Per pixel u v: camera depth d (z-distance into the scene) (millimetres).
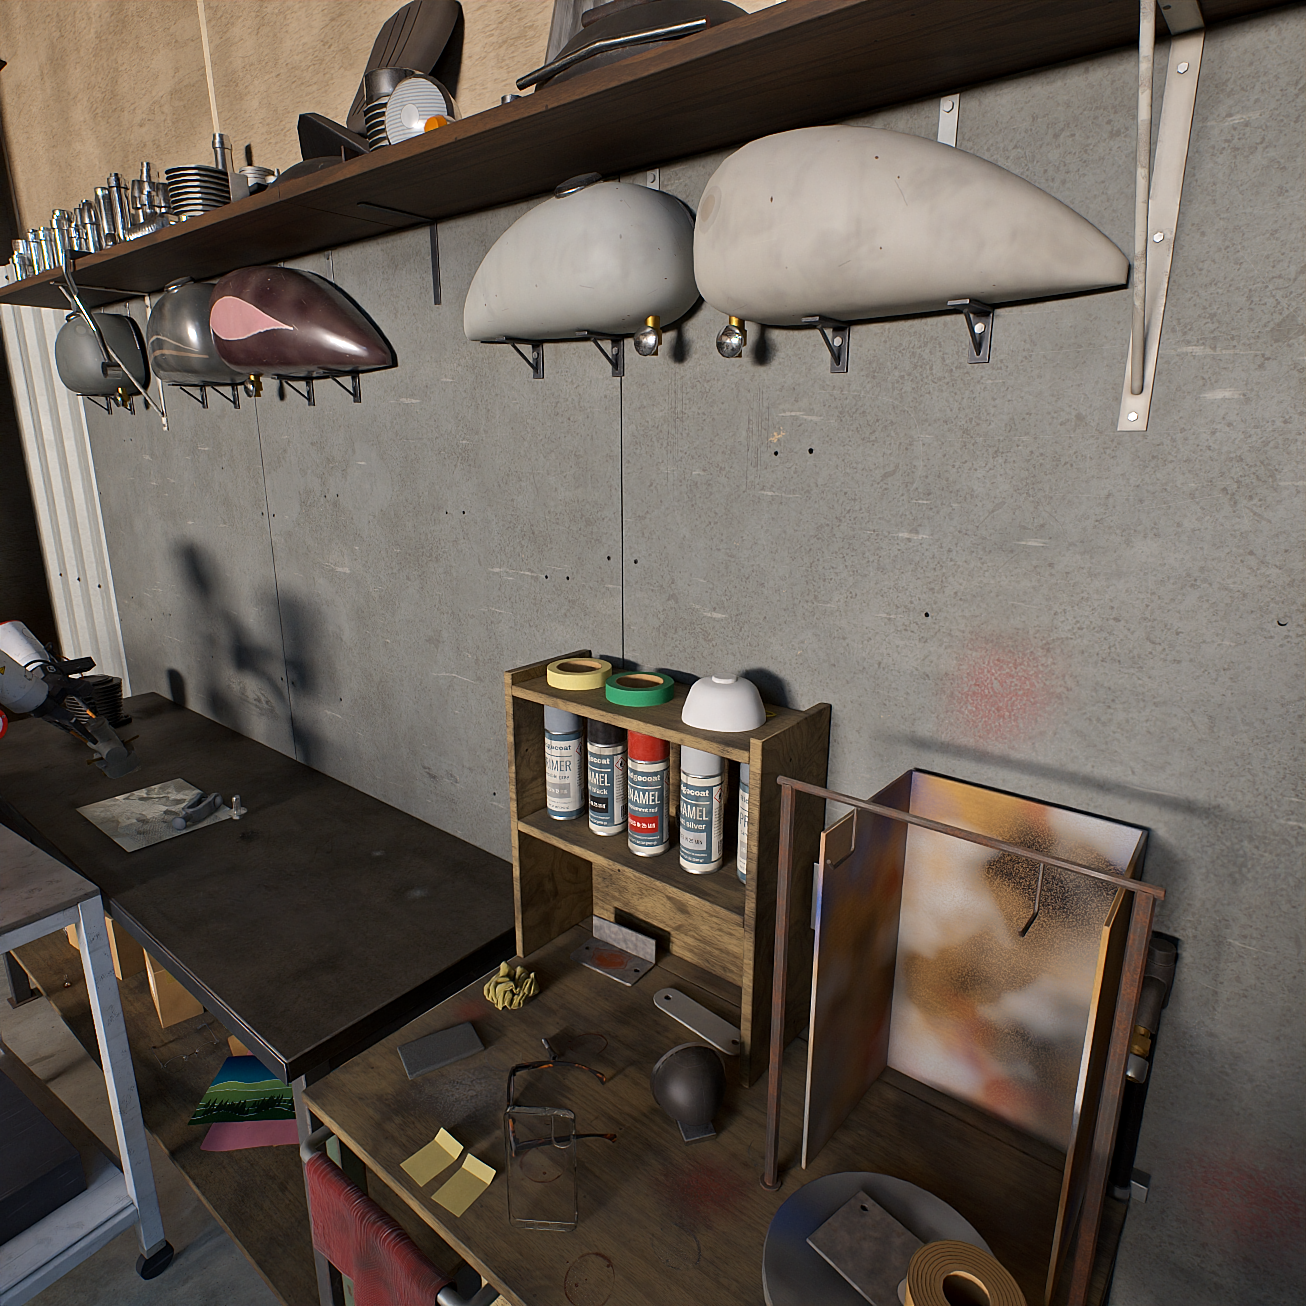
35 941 2571
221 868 1722
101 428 2729
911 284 885
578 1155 1063
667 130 1063
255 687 2371
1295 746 846
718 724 1124
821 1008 998
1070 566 948
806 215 897
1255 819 881
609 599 1418
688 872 1229
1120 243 858
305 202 1401
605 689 1311
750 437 1181
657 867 1242
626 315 1147
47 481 3365
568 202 1112
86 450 2943
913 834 1116
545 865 1467
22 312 3093
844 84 922
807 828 1184
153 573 2688
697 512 1265
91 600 3223
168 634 2708
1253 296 798
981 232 835
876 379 1049
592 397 1354
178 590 2586
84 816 1948
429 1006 1430
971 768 1069
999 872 1049
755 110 996
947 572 1039
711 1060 1098
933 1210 935
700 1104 1059
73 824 1913
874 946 1098
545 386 1416
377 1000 1323
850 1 752
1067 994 1024
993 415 969
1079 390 907
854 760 1176
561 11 1356
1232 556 849
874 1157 1062
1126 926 892
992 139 914
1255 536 834
